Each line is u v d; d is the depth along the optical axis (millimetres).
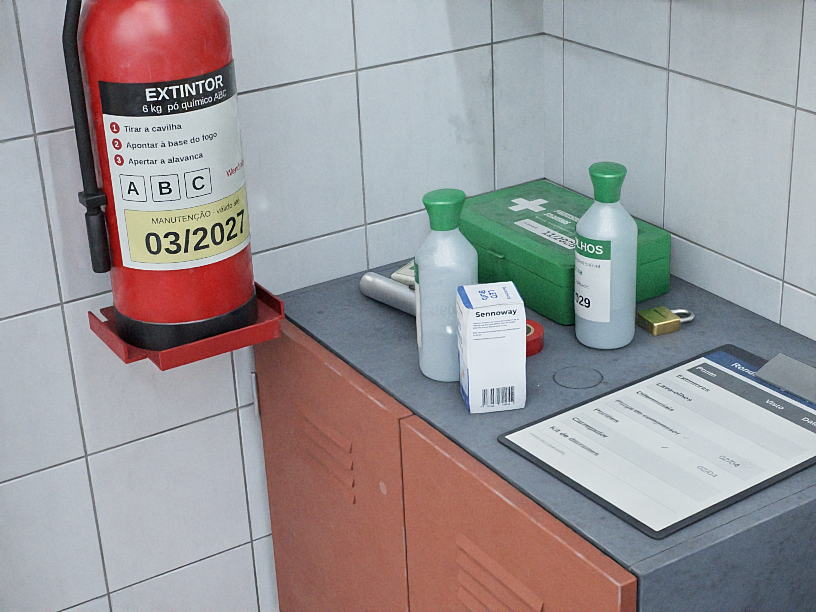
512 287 1403
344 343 1571
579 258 1497
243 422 1767
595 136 1776
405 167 1769
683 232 1676
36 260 1546
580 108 1788
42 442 1625
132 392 1667
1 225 1511
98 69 1380
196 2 1378
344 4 1645
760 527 1213
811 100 1447
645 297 1636
